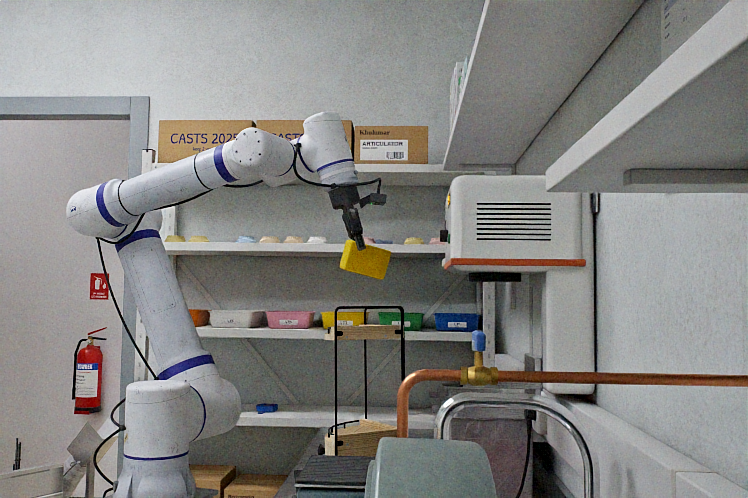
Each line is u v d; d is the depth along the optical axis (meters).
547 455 1.703
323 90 2.844
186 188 1.841
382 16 2.853
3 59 2.921
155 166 2.540
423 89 2.824
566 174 0.596
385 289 2.776
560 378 0.609
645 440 0.934
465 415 1.600
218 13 2.888
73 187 4.540
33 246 4.526
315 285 2.791
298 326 2.533
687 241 0.860
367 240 2.577
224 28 2.883
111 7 2.913
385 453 0.519
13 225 4.543
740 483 0.717
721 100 0.364
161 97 2.876
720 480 0.731
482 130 1.806
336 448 1.677
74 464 3.539
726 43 0.296
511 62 1.284
